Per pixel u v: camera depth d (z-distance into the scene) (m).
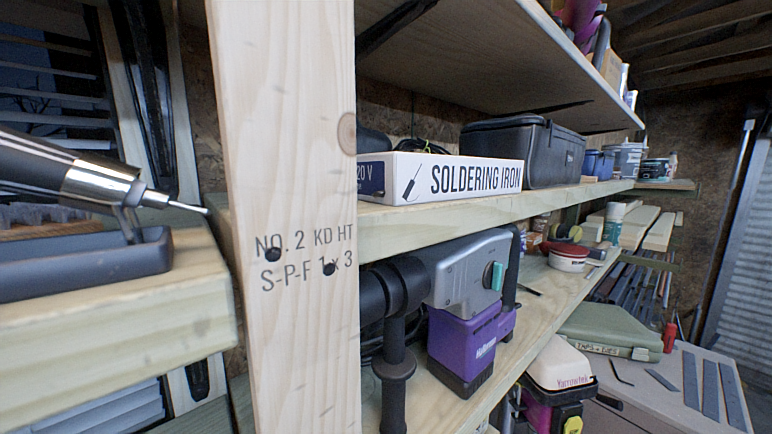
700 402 0.647
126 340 0.089
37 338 0.076
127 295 0.088
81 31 0.273
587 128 1.008
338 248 0.141
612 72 0.660
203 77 0.322
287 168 0.116
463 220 0.254
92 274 0.091
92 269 0.091
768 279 2.149
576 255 0.805
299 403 0.139
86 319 0.082
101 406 0.330
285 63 0.109
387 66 0.423
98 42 0.262
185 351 0.101
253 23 0.100
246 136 0.104
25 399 0.076
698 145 2.382
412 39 0.336
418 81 0.493
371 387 0.382
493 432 0.655
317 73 0.119
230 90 0.098
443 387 0.383
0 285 0.079
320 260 0.135
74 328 0.081
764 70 2.073
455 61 0.402
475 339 0.339
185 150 0.307
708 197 2.371
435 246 0.310
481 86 0.519
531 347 0.472
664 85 2.304
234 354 0.396
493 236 0.339
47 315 0.077
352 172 0.139
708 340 2.419
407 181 0.212
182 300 0.098
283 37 0.107
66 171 0.092
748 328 2.263
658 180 1.270
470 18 0.289
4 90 0.242
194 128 0.323
